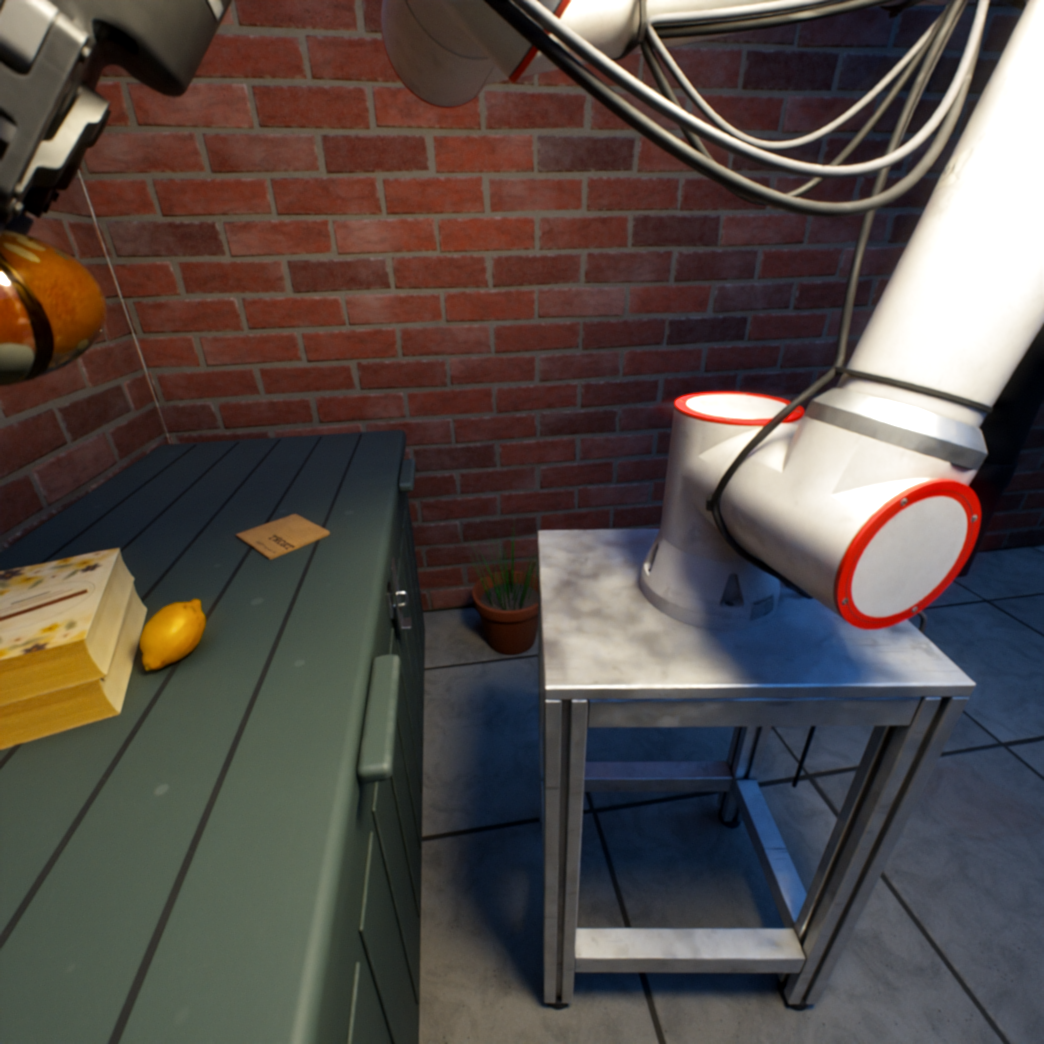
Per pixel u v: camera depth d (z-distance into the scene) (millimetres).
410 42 298
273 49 979
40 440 861
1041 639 1422
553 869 586
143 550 724
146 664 492
